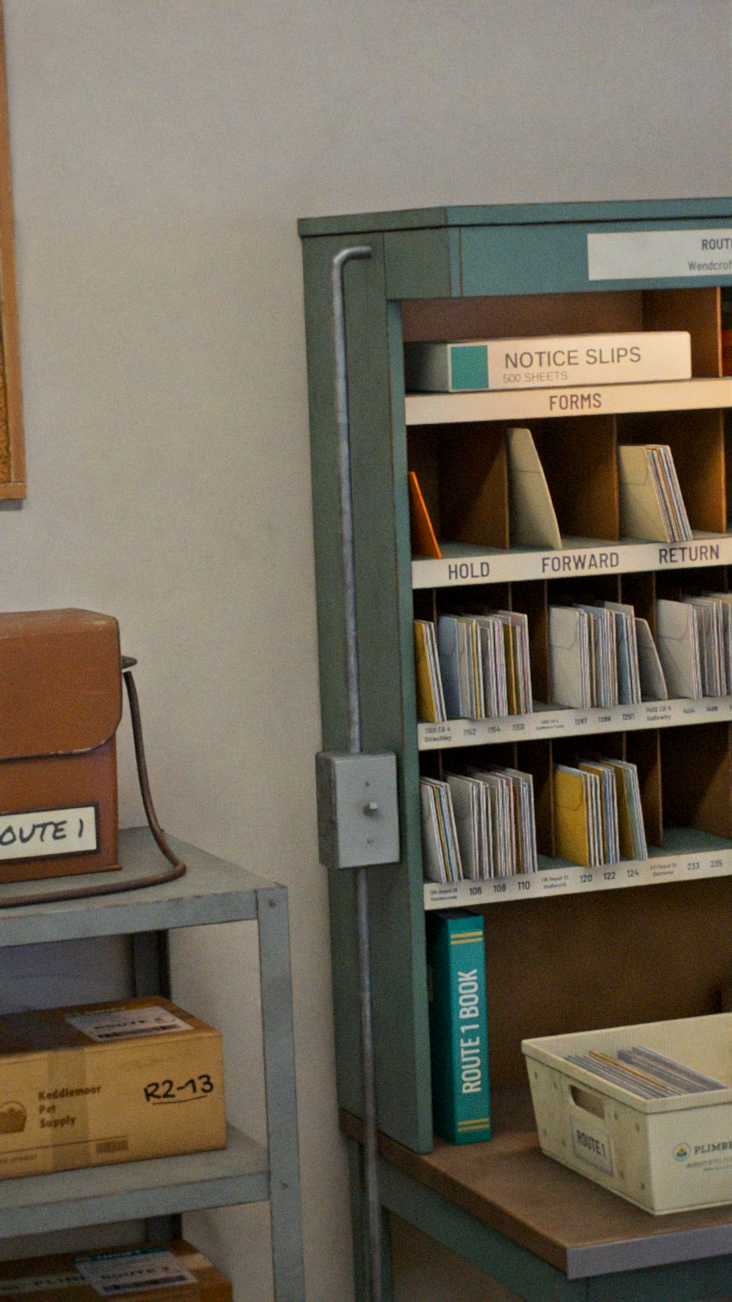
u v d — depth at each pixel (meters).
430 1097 3.474
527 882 3.500
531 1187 3.338
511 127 3.677
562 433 3.651
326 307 3.533
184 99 3.534
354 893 3.463
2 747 3.238
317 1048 3.693
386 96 3.619
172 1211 3.184
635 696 3.505
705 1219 3.203
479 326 3.661
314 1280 3.718
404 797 3.433
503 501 3.496
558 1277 3.178
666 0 3.733
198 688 3.602
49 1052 3.232
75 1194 3.160
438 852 3.433
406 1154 3.508
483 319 3.662
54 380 3.510
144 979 3.591
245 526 3.605
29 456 3.508
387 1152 3.561
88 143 3.500
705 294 3.586
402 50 3.621
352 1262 3.733
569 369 3.463
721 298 3.638
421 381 3.482
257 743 3.633
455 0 3.638
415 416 3.404
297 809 3.658
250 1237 3.684
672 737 3.746
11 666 3.235
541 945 3.759
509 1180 3.367
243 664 3.618
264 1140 3.680
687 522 3.504
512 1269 3.285
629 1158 3.249
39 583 3.525
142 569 3.566
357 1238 3.685
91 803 3.285
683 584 3.690
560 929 3.767
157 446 3.559
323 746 3.648
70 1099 3.237
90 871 3.299
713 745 3.653
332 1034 3.698
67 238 3.501
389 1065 3.535
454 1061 3.497
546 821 3.568
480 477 3.548
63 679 3.257
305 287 3.588
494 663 3.446
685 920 3.825
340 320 3.391
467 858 3.466
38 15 3.467
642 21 3.724
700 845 3.609
